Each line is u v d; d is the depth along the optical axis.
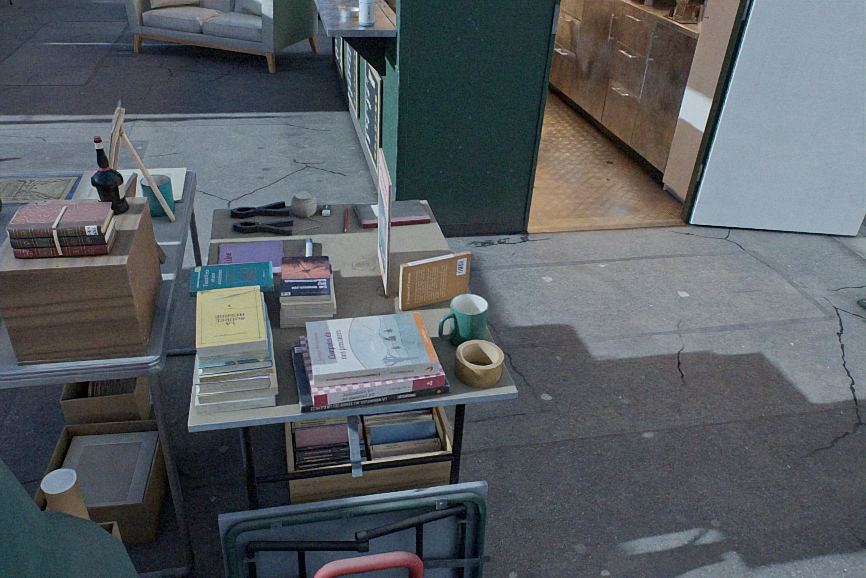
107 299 1.312
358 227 1.922
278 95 5.252
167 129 4.512
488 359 1.425
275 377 1.299
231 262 1.717
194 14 5.854
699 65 3.619
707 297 3.079
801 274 3.303
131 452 1.967
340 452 1.717
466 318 1.423
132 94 5.091
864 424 2.411
